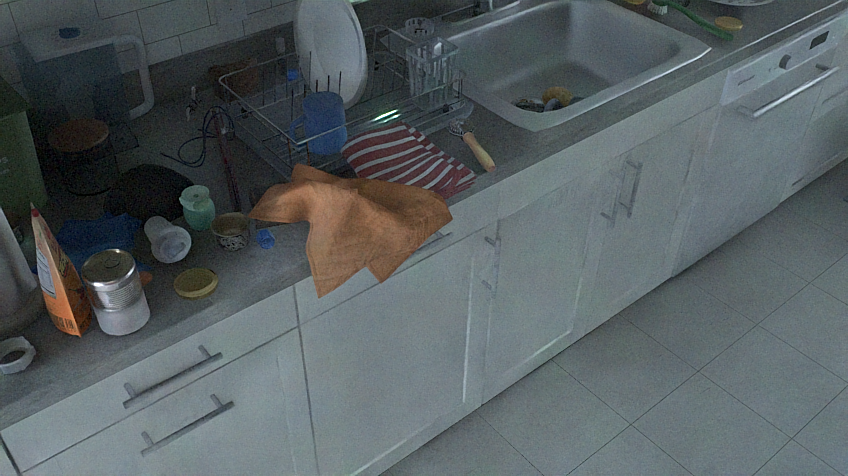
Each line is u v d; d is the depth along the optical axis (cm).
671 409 224.1
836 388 230.5
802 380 232.7
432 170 149.0
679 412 223.4
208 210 137.0
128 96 165.5
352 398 171.2
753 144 237.4
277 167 150.4
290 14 182.6
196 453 147.3
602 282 219.9
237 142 160.7
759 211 269.8
